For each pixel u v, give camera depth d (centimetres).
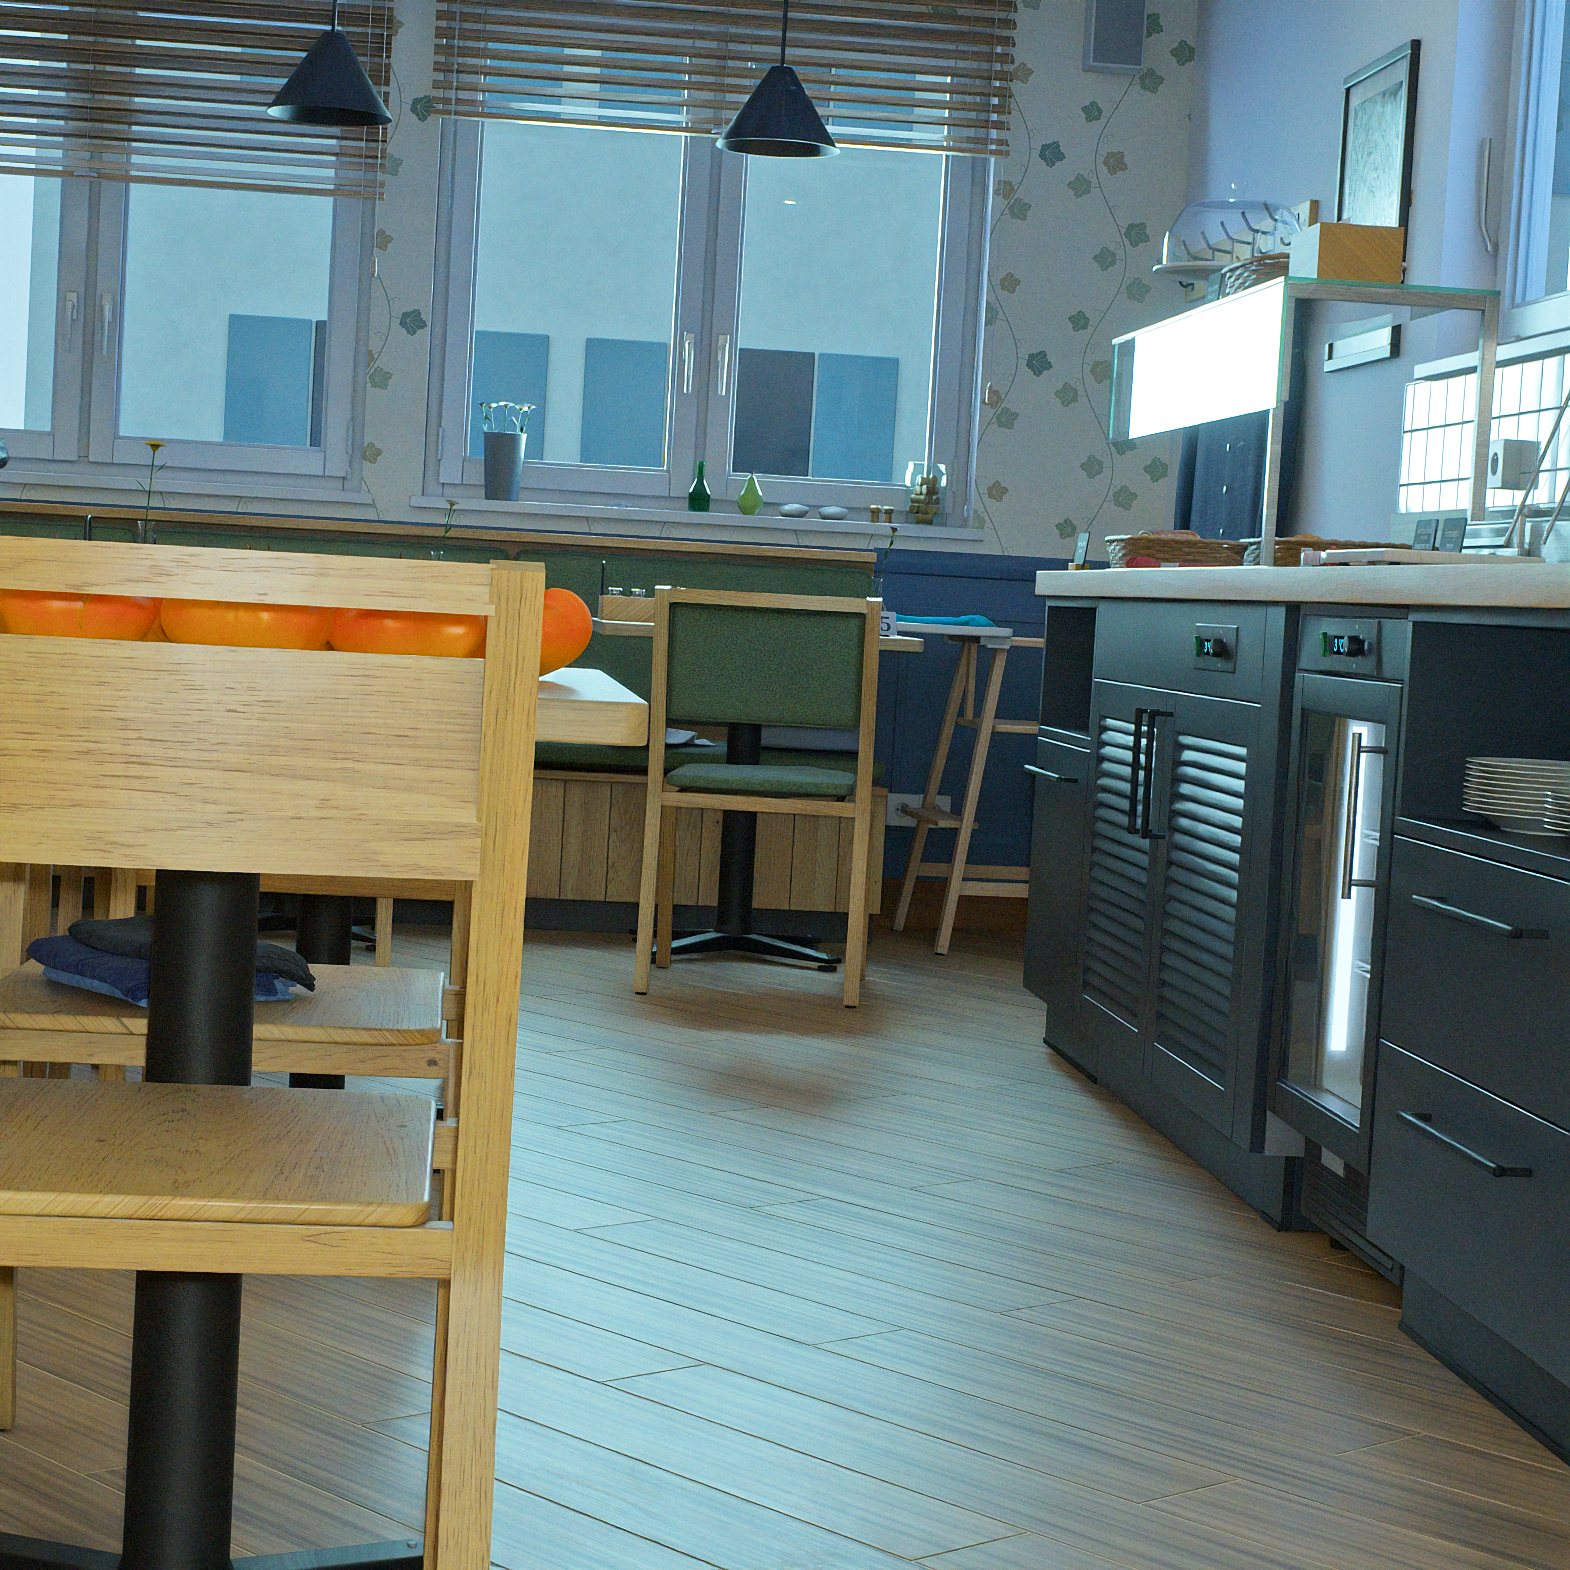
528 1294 360.6
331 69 681.1
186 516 768.2
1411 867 357.0
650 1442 300.8
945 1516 281.9
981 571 795.3
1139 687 505.9
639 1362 331.8
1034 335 794.2
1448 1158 338.6
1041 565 796.5
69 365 779.6
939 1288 376.2
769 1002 633.3
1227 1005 440.9
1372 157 624.6
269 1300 350.3
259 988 259.2
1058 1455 304.6
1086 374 796.2
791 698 632.4
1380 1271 381.1
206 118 761.7
